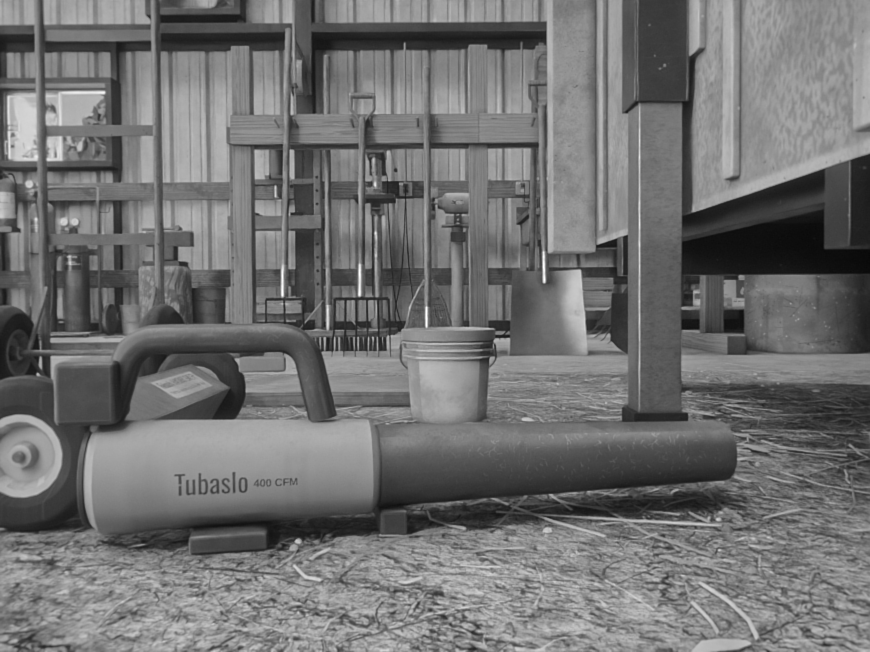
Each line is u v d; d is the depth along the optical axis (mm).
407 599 694
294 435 848
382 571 767
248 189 3896
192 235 5919
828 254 2031
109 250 6616
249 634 624
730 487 1098
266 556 814
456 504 1016
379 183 6215
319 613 665
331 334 4077
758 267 2032
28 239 6643
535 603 683
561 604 681
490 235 6616
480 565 782
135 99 6607
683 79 1452
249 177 3894
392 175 6613
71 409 803
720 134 1336
